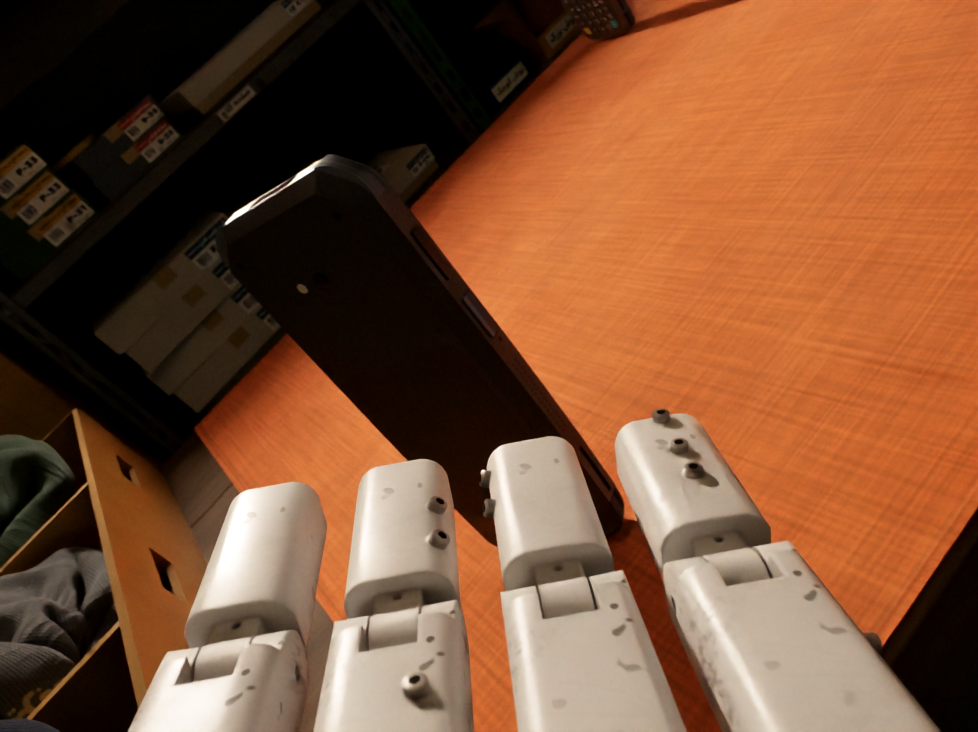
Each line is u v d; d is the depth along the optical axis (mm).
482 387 306
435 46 1705
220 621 100
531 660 81
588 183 631
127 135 1498
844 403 329
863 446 309
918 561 266
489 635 361
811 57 551
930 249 359
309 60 2035
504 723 322
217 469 694
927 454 291
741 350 389
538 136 777
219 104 1524
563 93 820
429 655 84
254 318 1686
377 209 268
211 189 1979
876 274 369
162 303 1592
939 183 386
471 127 1781
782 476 323
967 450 282
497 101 1834
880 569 272
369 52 2106
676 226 506
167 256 1654
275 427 675
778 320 388
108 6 1800
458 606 96
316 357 325
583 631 83
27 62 1746
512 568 100
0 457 597
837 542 288
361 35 2087
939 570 261
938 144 406
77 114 1810
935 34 477
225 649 93
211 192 1980
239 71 1593
